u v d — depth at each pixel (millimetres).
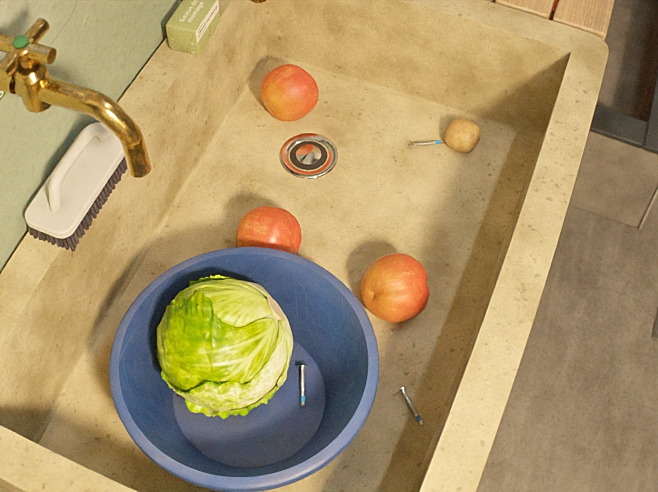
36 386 984
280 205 1210
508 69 1209
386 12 1213
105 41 1007
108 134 991
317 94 1255
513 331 902
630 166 1872
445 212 1207
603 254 1986
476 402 858
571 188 1007
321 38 1301
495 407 855
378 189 1227
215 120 1264
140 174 796
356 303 1005
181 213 1201
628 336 1867
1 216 915
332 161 1252
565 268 1964
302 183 1231
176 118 1138
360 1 1215
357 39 1275
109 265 1082
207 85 1198
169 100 1101
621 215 2010
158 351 970
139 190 1100
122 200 1064
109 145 988
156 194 1153
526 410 1771
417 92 1315
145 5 1069
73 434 1017
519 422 1756
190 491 983
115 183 1000
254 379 948
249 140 1274
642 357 1837
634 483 1676
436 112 1309
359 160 1255
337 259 1163
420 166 1251
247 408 982
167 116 1110
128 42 1062
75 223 930
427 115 1305
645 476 1684
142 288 1134
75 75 966
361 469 1002
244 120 1295
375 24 1239
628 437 1733
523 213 986
